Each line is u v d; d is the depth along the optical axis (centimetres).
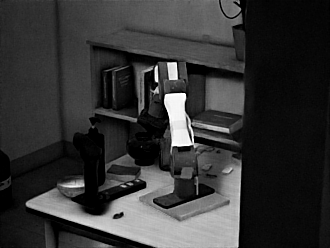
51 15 473.3
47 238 265.7
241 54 394.6
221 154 305.1
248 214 129.6
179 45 423.4
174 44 425.1
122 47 418.7
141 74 423.8
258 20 119.4
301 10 115.5
